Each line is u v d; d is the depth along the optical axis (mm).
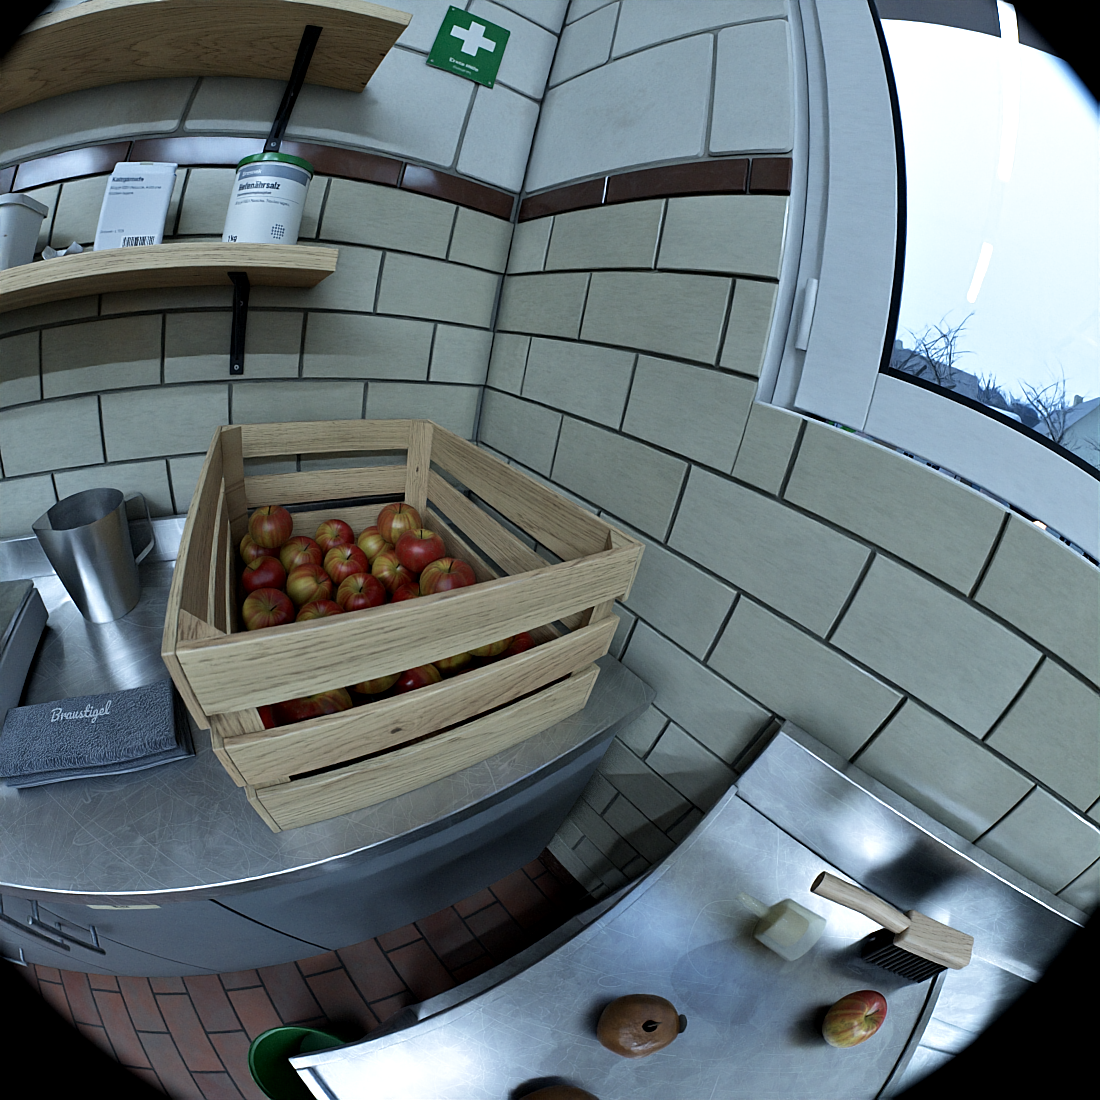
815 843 278
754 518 405
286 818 222
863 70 153
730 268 377
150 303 356
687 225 406
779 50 203
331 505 678
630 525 560
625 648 586
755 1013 102
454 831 382
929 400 255
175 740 234
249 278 385
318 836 234
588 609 403
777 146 279
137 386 392
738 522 421
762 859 282
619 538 370
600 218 513
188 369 442
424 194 551
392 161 482
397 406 706
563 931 562
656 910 239
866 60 139
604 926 219
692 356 442
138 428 416
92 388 335
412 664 241
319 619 193
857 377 317
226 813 215
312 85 324
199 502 273
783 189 295
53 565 261
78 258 160
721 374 416
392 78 387
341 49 250
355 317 586
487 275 694
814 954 146
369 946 510
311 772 283
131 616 365
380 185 500
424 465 708
